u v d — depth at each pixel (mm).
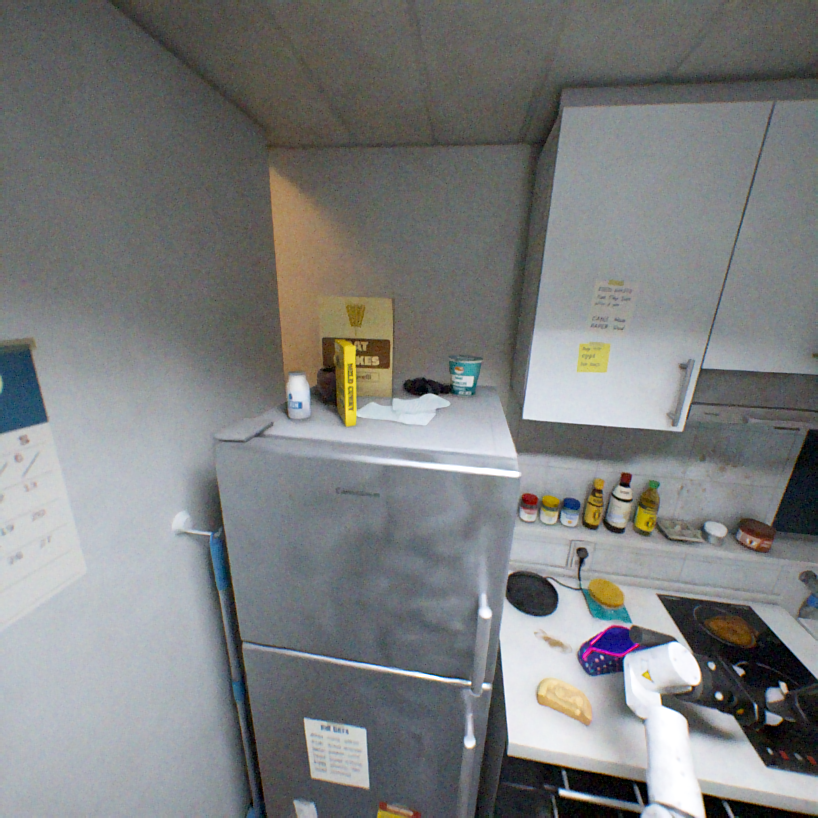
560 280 863
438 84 781
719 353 859
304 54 700
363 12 591
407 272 1213
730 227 783
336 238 1214
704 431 1217
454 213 1140
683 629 1107
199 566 904
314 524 652
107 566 660
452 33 630
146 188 680
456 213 1139
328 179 1164
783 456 1203
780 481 1228
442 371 1294
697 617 1152
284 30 638
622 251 826
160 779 828
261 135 1022
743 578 1224
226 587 864
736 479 1248
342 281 1253
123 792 732
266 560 694
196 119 786
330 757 843
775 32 601
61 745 603
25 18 484
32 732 559
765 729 850
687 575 1251
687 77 726
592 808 865
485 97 824
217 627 994
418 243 1181
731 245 793
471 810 825
